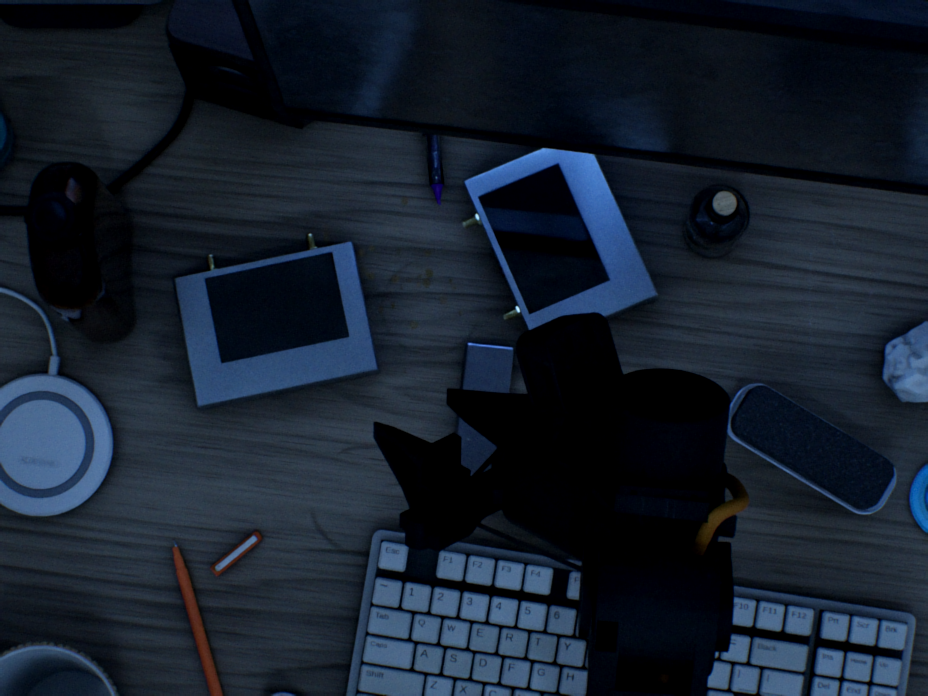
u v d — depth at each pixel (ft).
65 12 5.527
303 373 5.364
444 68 4.337
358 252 5.469
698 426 4.047
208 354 5.373
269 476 5.403
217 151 5.505
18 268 5.475
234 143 5.507
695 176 5.481
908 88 4.060
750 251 5.456
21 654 5.021
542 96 4.450
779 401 5.275
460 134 4.824
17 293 5.440
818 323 5.432
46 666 5.230
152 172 5.500
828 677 5.263
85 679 5.336
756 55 3.985
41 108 5.525
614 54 4.095
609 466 4.138
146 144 5.509
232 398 5.361
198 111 5.518
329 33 4.194
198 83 5.256
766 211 5.468
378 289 5.456
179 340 5.447
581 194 5.410
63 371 5.441
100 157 5.507
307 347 5.372
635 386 4.146
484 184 5.416
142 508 5.397
